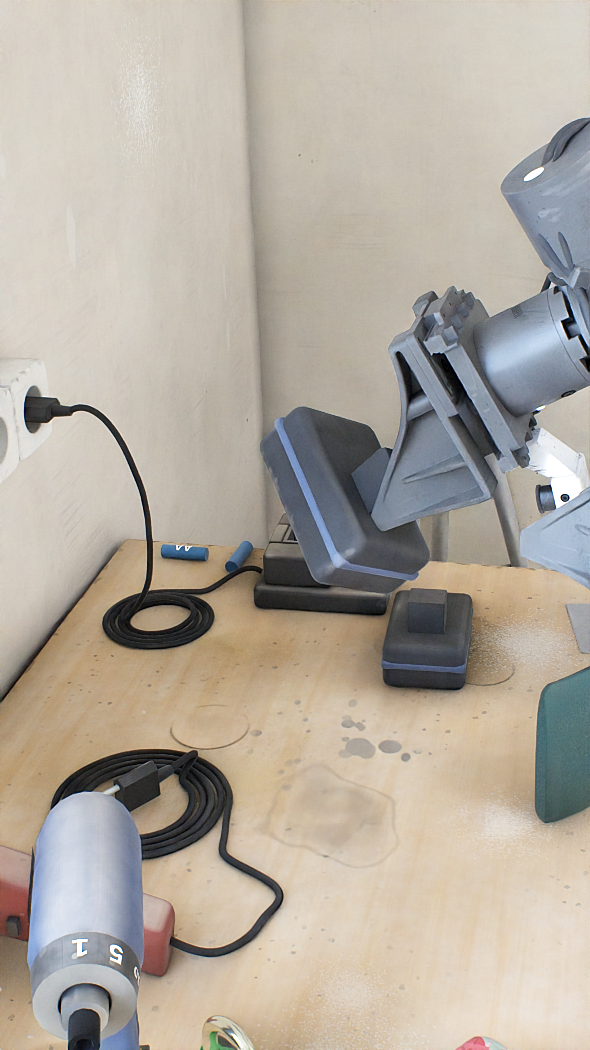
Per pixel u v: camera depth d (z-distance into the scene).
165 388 1.629
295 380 2.051
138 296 1.517
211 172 1.750
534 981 0.888
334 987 0.890
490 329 0.748
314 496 0.810
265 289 2.000
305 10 1.822
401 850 1.011
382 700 1.192
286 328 2.019
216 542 1.886
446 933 0.931
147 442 1.579
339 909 0.956
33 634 1.298
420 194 1.891
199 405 1.766
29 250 1.232
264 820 1.048
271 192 1.937
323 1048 0.844
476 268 1.917
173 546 1.446
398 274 1.946
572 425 1.982
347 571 0.801
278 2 1.825
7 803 1.079
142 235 1.516
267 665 1.251
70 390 1.346
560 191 0.677
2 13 1.149
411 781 1.086
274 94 1.878
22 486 1.251
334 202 1.923
